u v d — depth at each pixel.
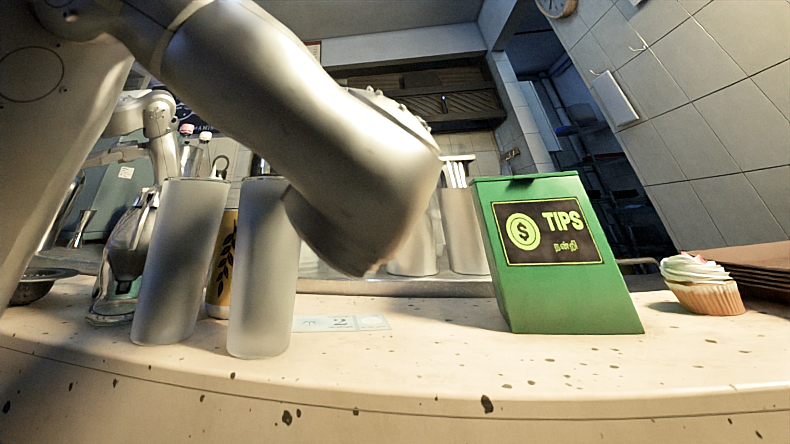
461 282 0.414
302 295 0.426
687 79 0.794
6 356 0.240
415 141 0.120
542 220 0.316
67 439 0.199
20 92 0.138
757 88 0.620
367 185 0.104
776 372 0.159
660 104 0.892
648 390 0.165
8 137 0.130
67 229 0.762
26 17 0.147
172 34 0.127
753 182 0.639
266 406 0.197
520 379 0.193
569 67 3.951
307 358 0.236
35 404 0.215
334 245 0.110
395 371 0.213
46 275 0.342
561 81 4.182
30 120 0.140
